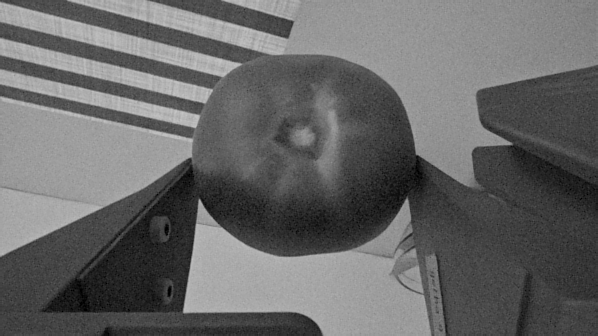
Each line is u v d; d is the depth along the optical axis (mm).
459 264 99
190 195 129
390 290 849
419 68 520
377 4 457
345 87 114
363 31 483
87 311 74
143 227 96
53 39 497
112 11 468
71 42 500
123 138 630
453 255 103
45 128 617
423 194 123
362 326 788
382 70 524
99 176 703
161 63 521
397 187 114
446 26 475
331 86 115
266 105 113
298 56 126
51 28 485
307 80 115
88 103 575
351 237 117
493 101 113
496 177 127
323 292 804
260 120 112
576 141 98
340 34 486
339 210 110
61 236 85
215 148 115
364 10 463
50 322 60
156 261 103
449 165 659
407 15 466
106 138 631
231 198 114
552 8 454
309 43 497
